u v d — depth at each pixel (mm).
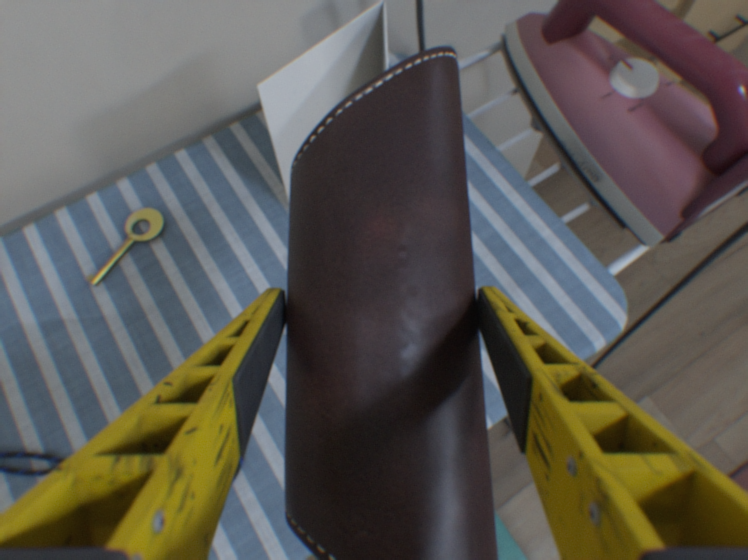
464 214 153
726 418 1286
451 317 139
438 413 131
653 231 478
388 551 120
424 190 144
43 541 70
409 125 148
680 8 1241
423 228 141
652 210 471
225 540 398
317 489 126
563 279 481
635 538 61
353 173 143
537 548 1177
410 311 135
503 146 562
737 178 418
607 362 1342
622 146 478
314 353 134
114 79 487
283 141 426
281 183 524
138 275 485
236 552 395
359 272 136
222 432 95
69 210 513
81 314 471
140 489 76
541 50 537
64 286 482
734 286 1423
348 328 133
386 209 141
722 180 421
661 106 475
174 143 585
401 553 120
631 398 1306
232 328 123
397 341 132
